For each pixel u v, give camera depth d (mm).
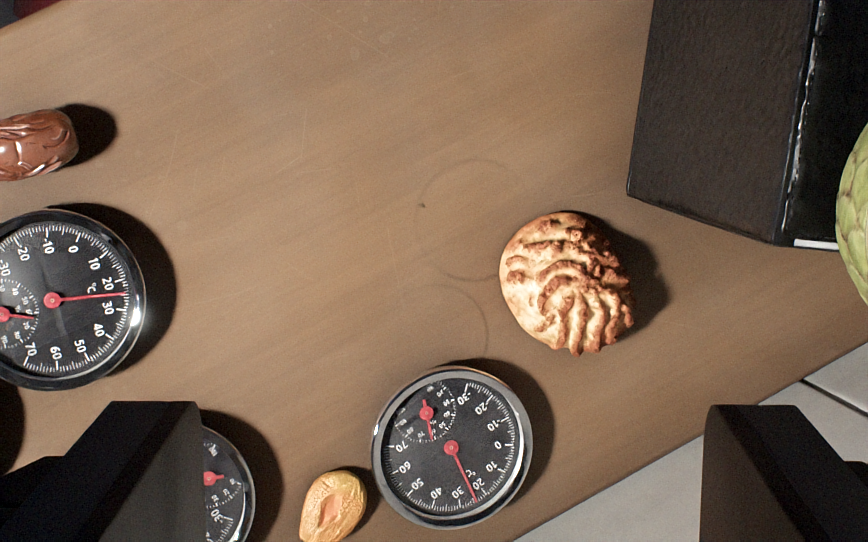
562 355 601
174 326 556
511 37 570
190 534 107
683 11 548
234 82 545
